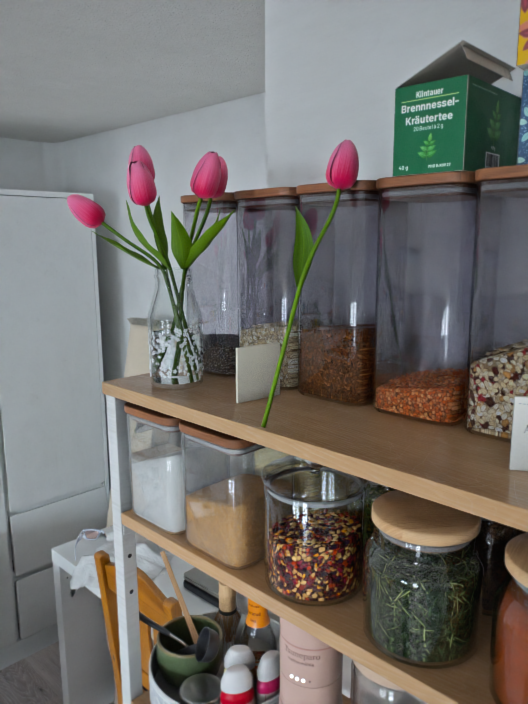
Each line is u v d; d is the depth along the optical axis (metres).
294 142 0.763
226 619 0.841
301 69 0.740
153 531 0.691
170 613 1.486
